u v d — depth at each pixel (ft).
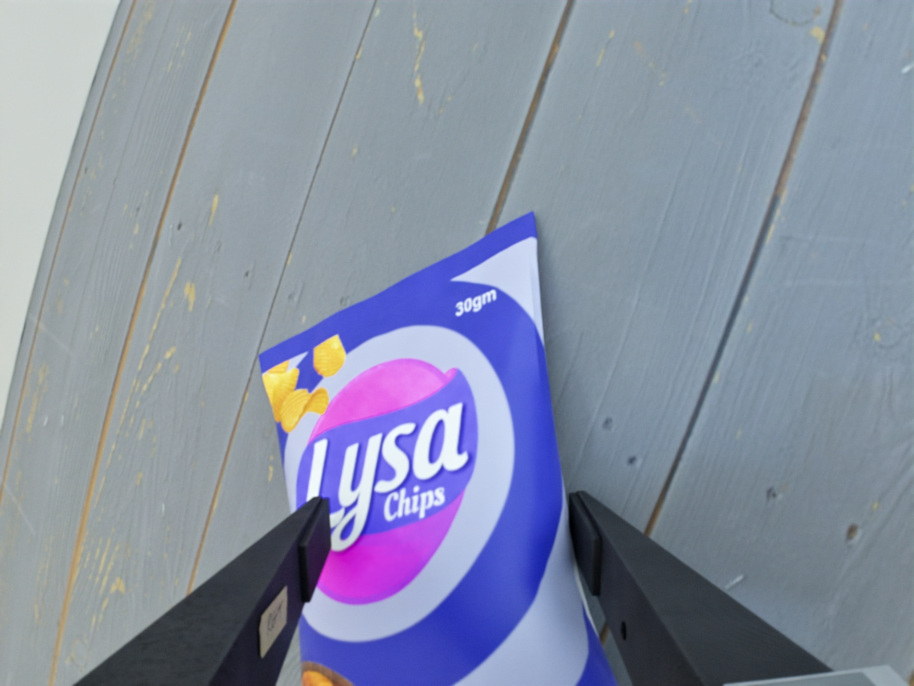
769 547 0.551
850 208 0.534
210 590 0.402
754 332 0.566
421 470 0.588
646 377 0.607
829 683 0.208
